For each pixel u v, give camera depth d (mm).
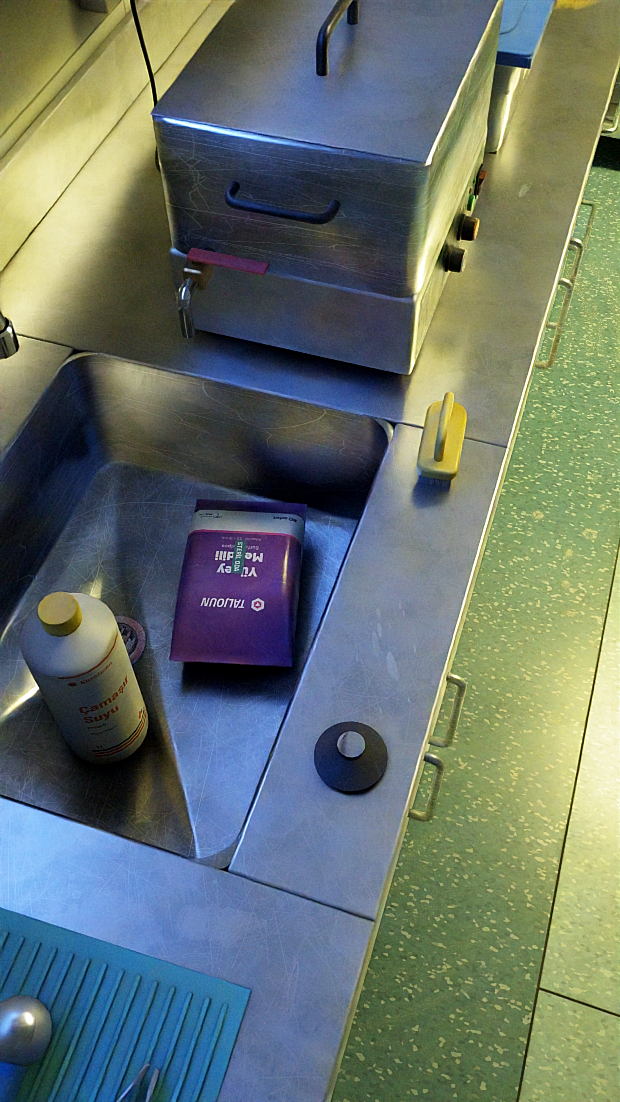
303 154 881
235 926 746
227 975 726
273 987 720
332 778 805
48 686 885
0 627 1112
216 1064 688
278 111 901
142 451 1233
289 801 802
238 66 948
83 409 1168
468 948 1588
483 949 1587
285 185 913
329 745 820
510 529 2073
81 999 714
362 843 781
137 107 1402
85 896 761
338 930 743
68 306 1159
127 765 1024
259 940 739
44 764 1026
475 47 960
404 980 1562
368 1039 1514
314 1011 710
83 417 1176
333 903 754
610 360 2359
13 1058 657
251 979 724
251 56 958
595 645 1907
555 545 2047
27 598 1146
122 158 1330
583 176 1288
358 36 976
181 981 720
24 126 1194
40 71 1197
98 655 868
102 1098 678
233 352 1108
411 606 908
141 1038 699
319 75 935
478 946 1589
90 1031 702
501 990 1551
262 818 794
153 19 1405
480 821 1709
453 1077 1482
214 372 1091
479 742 1794
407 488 990
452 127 912
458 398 1061
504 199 1262
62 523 1197
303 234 951
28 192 1210
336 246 949
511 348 1104
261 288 1023
